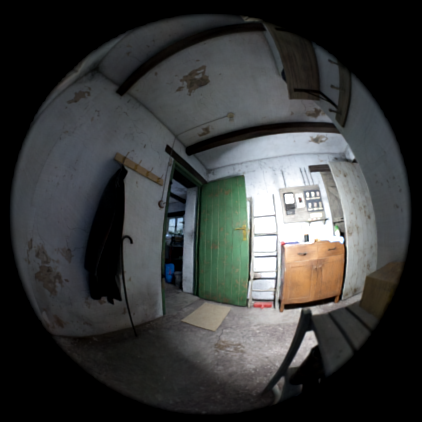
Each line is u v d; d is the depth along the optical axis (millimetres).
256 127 1325
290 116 1036
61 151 316
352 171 887
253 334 714
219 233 1767
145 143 1082
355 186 851
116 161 799
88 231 578
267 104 963
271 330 713
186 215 2269
